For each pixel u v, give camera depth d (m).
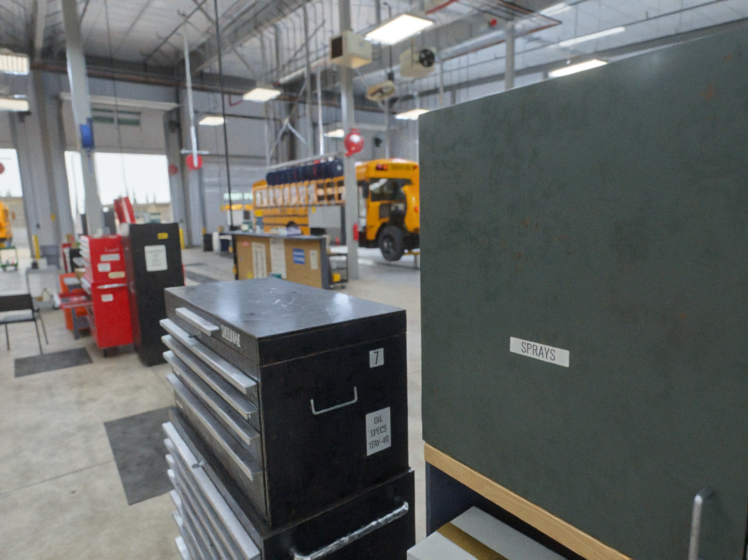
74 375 5.447
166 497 3.044
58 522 2.823
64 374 5.491
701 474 0.645
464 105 0.910
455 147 0.941
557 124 0.758
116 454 3.601
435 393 1.077
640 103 0.654
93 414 4.356
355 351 1.327
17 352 6.451
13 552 2.579
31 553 2.567
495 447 0.946
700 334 0.627
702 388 0.632
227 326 1.324
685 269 0.632
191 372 1.695
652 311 0.673
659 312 0.665
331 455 1.317
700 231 0.613
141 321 5.554
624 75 0.667
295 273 3.813
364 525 1.330
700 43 0.590
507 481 0.931
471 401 0.986
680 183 0.625
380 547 1.449
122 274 6.047
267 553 1.212
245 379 1.218
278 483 1.226
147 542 2.630
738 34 0.558
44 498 3.069
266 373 1.170
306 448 1.265
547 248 0.799
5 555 2.557
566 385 0.799
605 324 0.731
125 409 4.449
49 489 3.169
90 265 5.851
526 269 0.838
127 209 5.999
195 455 1.706
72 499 3.050
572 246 0.761
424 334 1.084
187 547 1.862
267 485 1.209
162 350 5.732
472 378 0.976
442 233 0.999
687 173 0.618
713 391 0.622
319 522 1.300
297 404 1.233
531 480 0.883
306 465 1.271
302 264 3.694
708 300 0.615
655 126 0.642
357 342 1.327
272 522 1.228
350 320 1.305
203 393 1.500
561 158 0.759
